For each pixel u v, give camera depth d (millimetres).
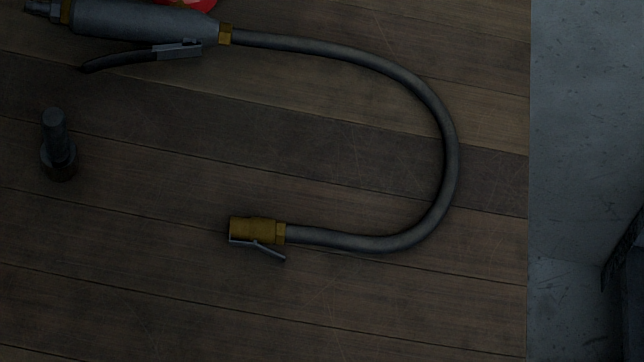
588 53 1508
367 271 855
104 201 824
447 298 861
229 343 790
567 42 1491
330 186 889
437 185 917
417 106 957
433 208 890
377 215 886
